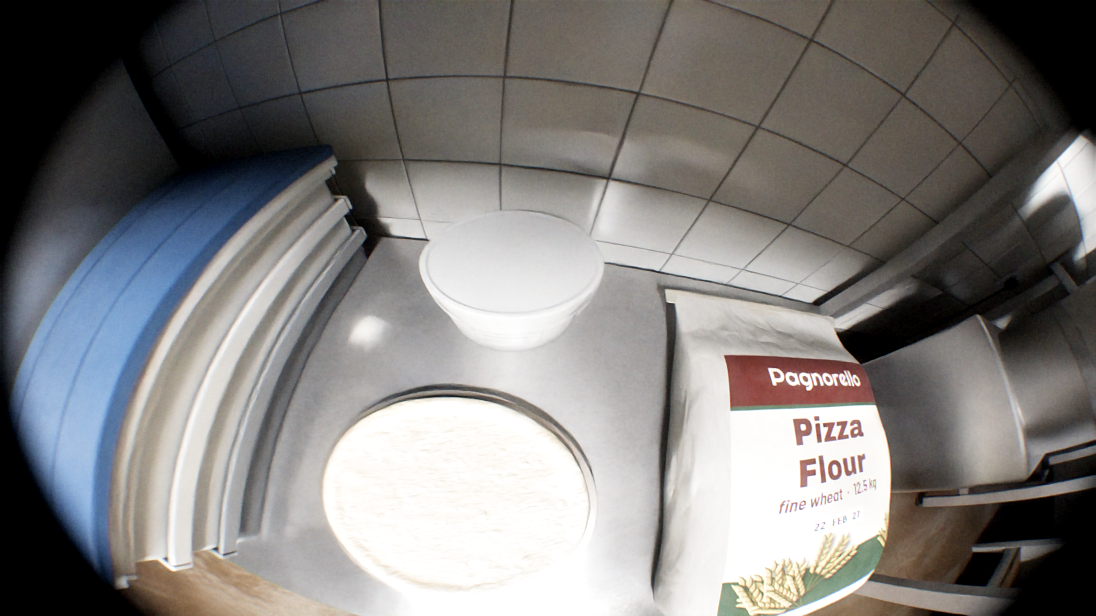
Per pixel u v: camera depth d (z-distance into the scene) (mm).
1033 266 239
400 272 456
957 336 309
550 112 288
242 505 180
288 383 303
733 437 268
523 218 368
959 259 340
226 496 158
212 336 183
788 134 260
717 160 324
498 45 200
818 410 285
